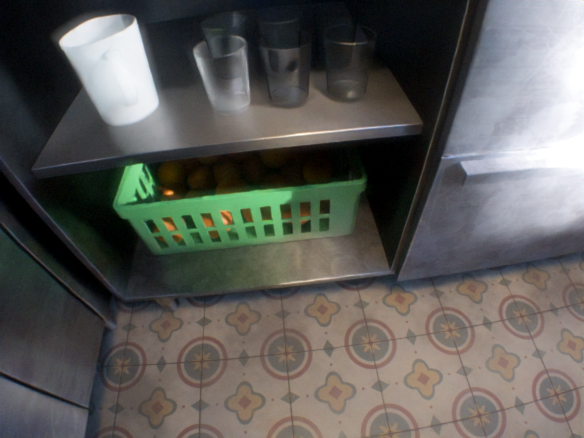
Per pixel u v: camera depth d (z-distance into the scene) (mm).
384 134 469
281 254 753
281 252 756
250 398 707
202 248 760
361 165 664
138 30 783
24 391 416
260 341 791
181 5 791
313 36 674
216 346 788
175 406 700
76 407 524
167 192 797
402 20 480
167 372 750
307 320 819
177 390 723
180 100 536
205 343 794
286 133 459
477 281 854
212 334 808
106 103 552
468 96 370
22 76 438
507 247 647
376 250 745
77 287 597
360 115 478
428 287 855
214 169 848
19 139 430
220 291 705
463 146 429
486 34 314
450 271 695
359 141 857
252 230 796
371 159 764
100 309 665
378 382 713
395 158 601
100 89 589
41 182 474
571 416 615
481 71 346
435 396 682
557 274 844
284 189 633
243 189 733
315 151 859
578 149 450
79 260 615
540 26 307
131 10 782
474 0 307
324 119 476
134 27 802
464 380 698
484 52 329
